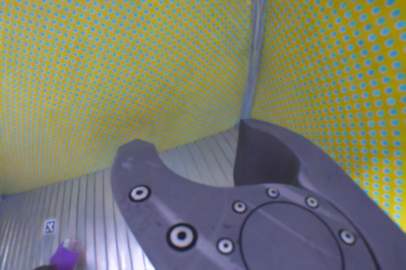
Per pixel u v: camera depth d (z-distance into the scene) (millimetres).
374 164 170
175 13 336
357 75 173
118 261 422
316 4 192
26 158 548
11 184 641
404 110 112
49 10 261
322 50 226
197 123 628
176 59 427
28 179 642
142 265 401
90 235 496
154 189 51
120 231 492
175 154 676
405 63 98
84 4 277
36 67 341
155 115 554
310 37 241
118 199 50
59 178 684
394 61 110
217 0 323
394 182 136
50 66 352
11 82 341
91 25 315
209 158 622
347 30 161
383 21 105
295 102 358
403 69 102
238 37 405
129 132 582
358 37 148
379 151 159
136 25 340
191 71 463
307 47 259
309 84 292
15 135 461
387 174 147
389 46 110
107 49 366
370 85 155
